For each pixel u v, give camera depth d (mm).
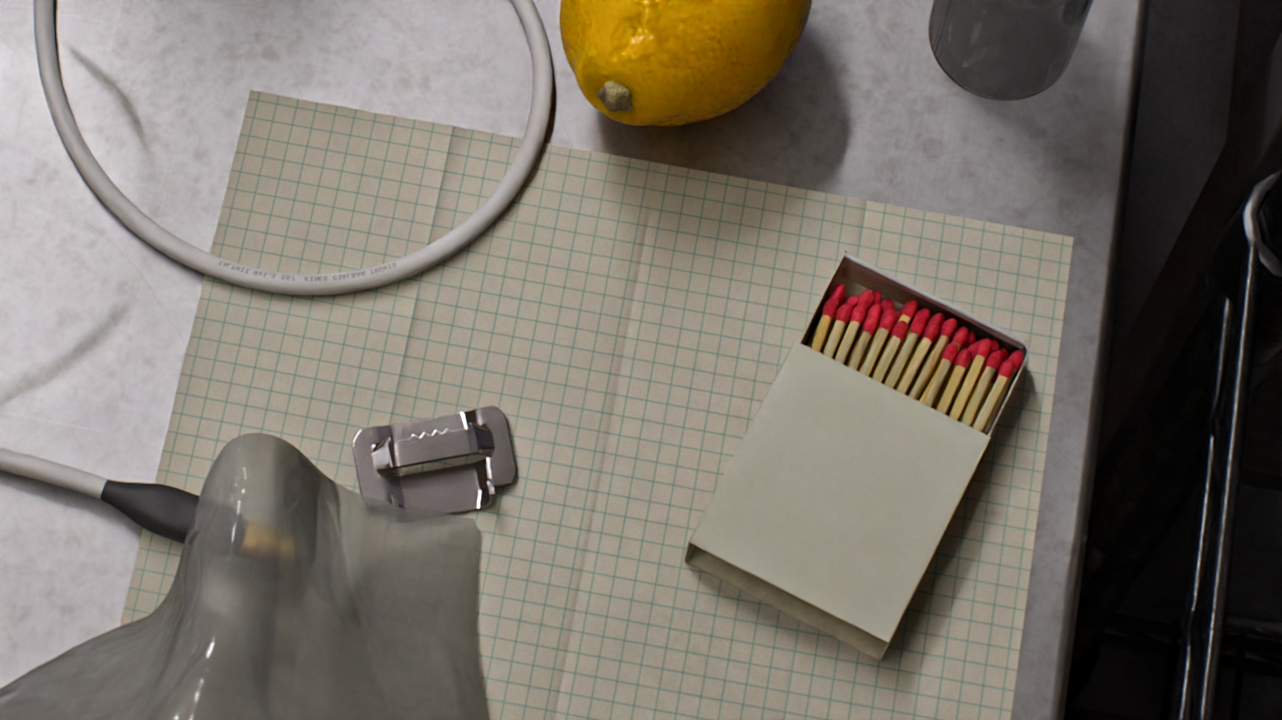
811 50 823
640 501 772
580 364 787
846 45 824
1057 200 807
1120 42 825
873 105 817
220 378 784
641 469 775
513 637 758
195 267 792
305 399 782
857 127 814
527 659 755
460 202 804
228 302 792
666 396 783
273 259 797
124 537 767
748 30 770
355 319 791
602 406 782
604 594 762
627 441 778
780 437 762
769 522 753
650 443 778
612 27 766
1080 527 773
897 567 749
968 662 756
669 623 759
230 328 789
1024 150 812
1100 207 806
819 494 756
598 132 813
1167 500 992
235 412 780
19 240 799
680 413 781
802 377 769
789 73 821
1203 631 783
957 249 800
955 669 755
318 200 804
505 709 750
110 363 786
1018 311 794
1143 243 1585
